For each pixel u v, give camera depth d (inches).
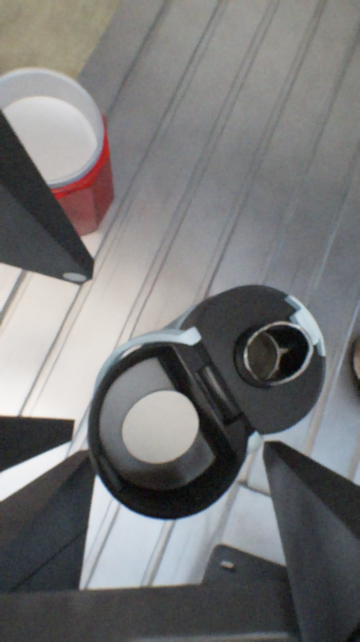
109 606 2.35
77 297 15.63
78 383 14.74
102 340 15.13
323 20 19.36
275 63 18.45
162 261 16.53
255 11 18.62
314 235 17.62
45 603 2.38
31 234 3.94
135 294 15.63
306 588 4.38
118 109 16.56
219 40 18.01
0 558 3.05
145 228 16.09
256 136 17.71
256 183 17.39
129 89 16.78
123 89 17.24
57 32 16.44
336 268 17.61
